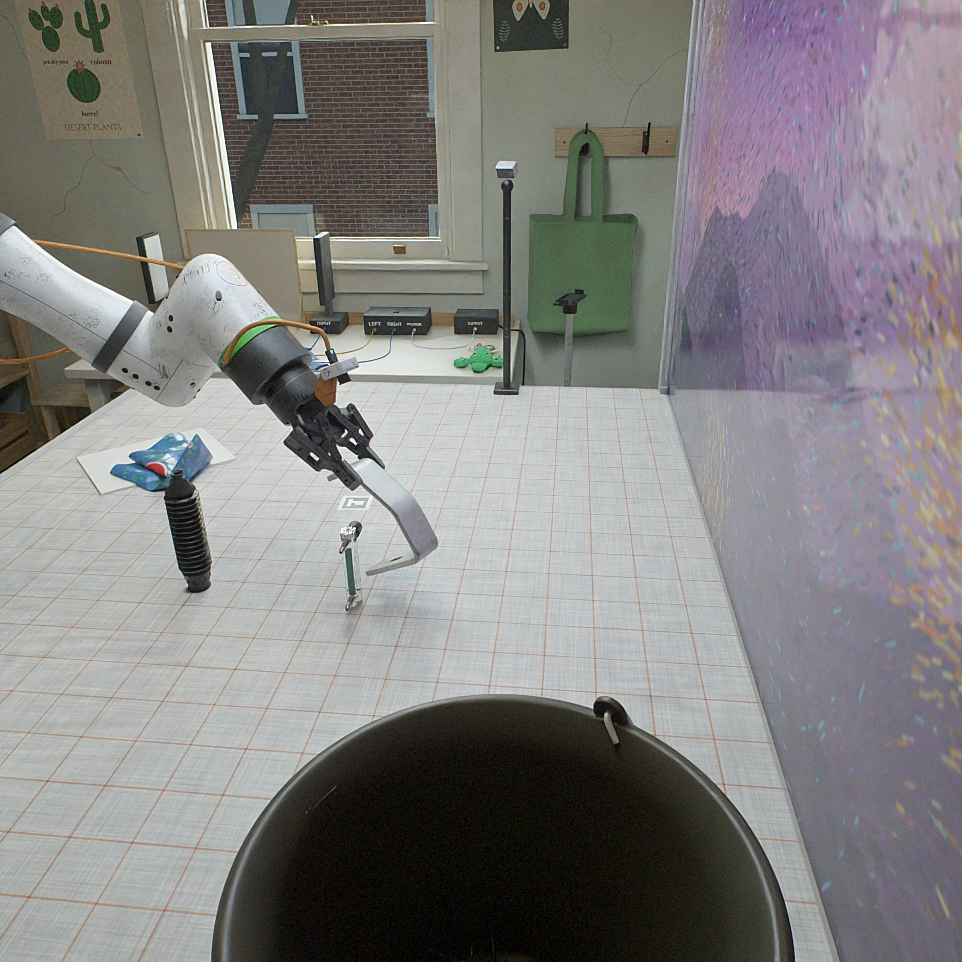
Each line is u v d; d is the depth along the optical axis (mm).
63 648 1037
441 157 2766
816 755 727
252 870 470
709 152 1423
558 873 617
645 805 549
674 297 1798
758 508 975
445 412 1793
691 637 1041
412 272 2890
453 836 612
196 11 2677
